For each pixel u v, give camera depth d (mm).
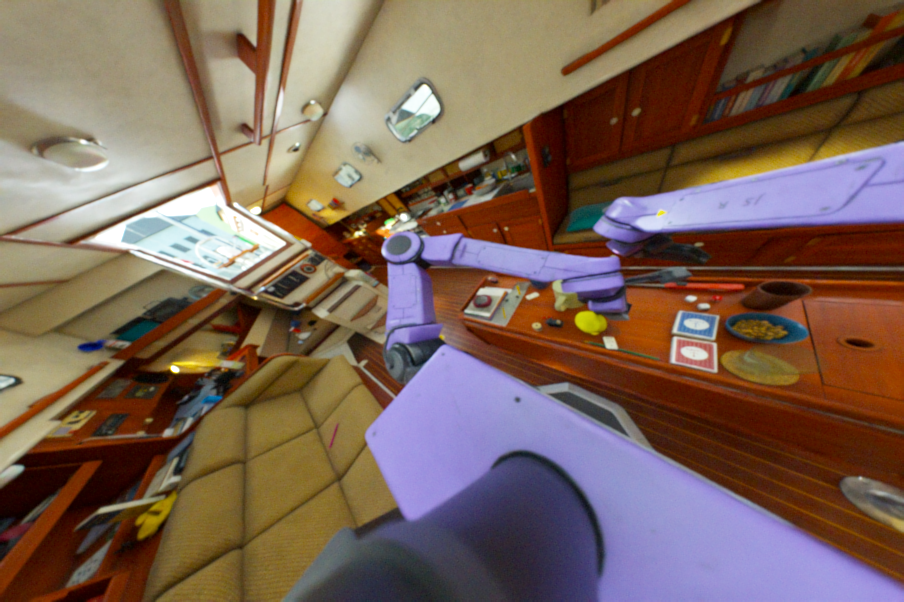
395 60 908
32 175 577
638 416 862
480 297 836
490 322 773
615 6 613
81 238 958
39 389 1011
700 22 597
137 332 1555
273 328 2762
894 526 509
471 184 1699
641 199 251
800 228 826
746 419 486
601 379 766
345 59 913
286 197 2830
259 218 1717
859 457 414
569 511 89
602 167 1256
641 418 853
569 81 805
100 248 1129
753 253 999
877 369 323
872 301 376
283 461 959
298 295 2239
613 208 277
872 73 690
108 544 827
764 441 681
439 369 223
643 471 110
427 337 337
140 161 759
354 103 1167
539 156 1019
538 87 852
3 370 1000
